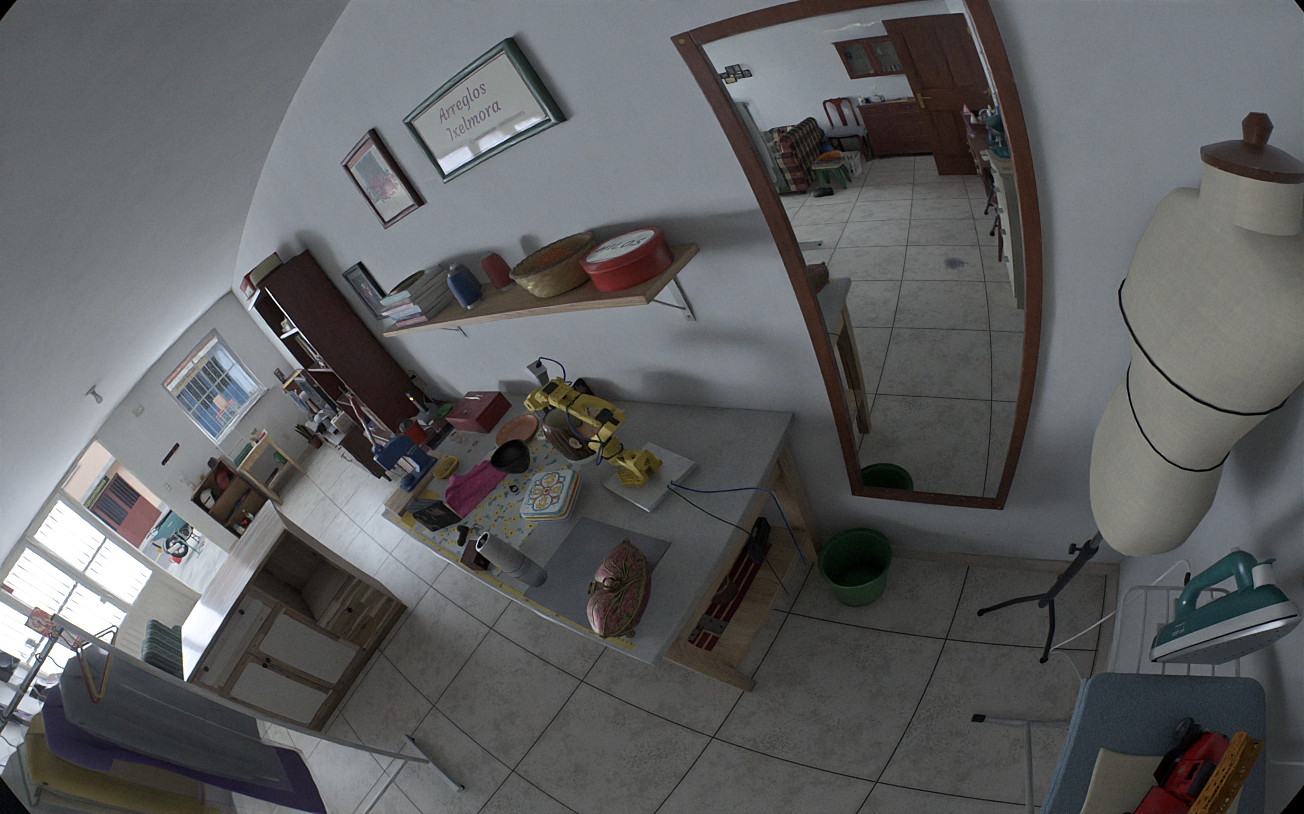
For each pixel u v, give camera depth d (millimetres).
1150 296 294
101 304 889
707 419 1217
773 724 1124
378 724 1490
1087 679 335
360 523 2956
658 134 688
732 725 1171
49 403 905
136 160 483
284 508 3808
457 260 1238
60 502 1799
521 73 639
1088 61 244
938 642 1114
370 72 735
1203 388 223
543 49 597
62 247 442
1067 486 813
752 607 1246
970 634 1075
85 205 425
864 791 794
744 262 844
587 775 1132
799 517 1339
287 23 472
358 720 1526
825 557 1342
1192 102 184
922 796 696
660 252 781
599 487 1175
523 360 1520
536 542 1102
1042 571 1090
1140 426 374
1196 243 213
